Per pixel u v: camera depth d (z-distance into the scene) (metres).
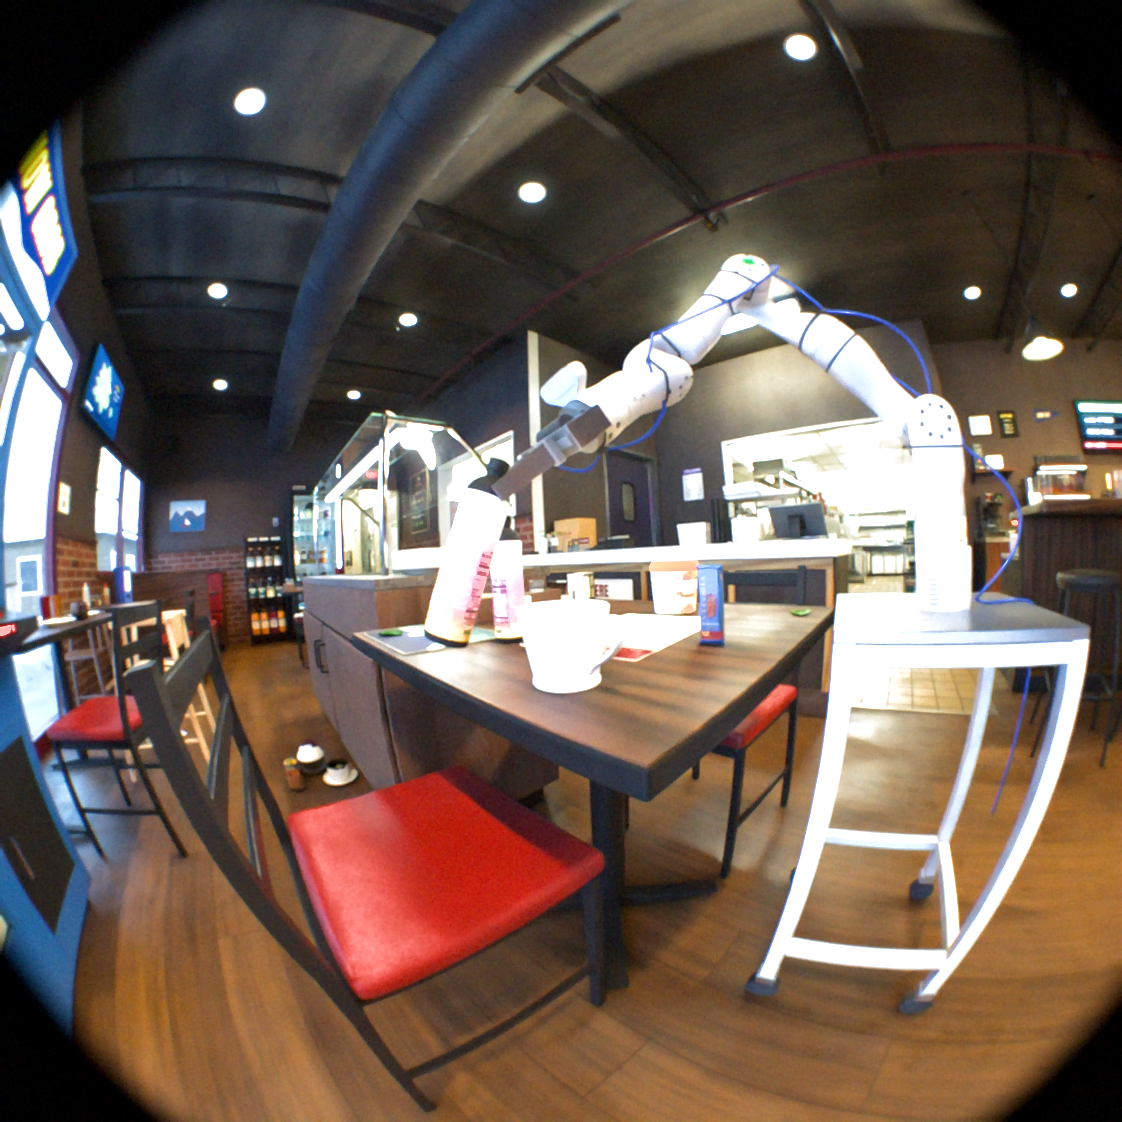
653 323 3.407
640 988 0.518
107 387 1.402
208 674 2.592
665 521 4.969
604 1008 0.471
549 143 1.313
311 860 0.389
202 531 3.694
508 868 0.439
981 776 0.852
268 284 1.884
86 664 1.311
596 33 0.424
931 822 0.769
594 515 4.108
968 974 0.228
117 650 0.588
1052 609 1.148
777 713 0.942
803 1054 0.256
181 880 0.520
